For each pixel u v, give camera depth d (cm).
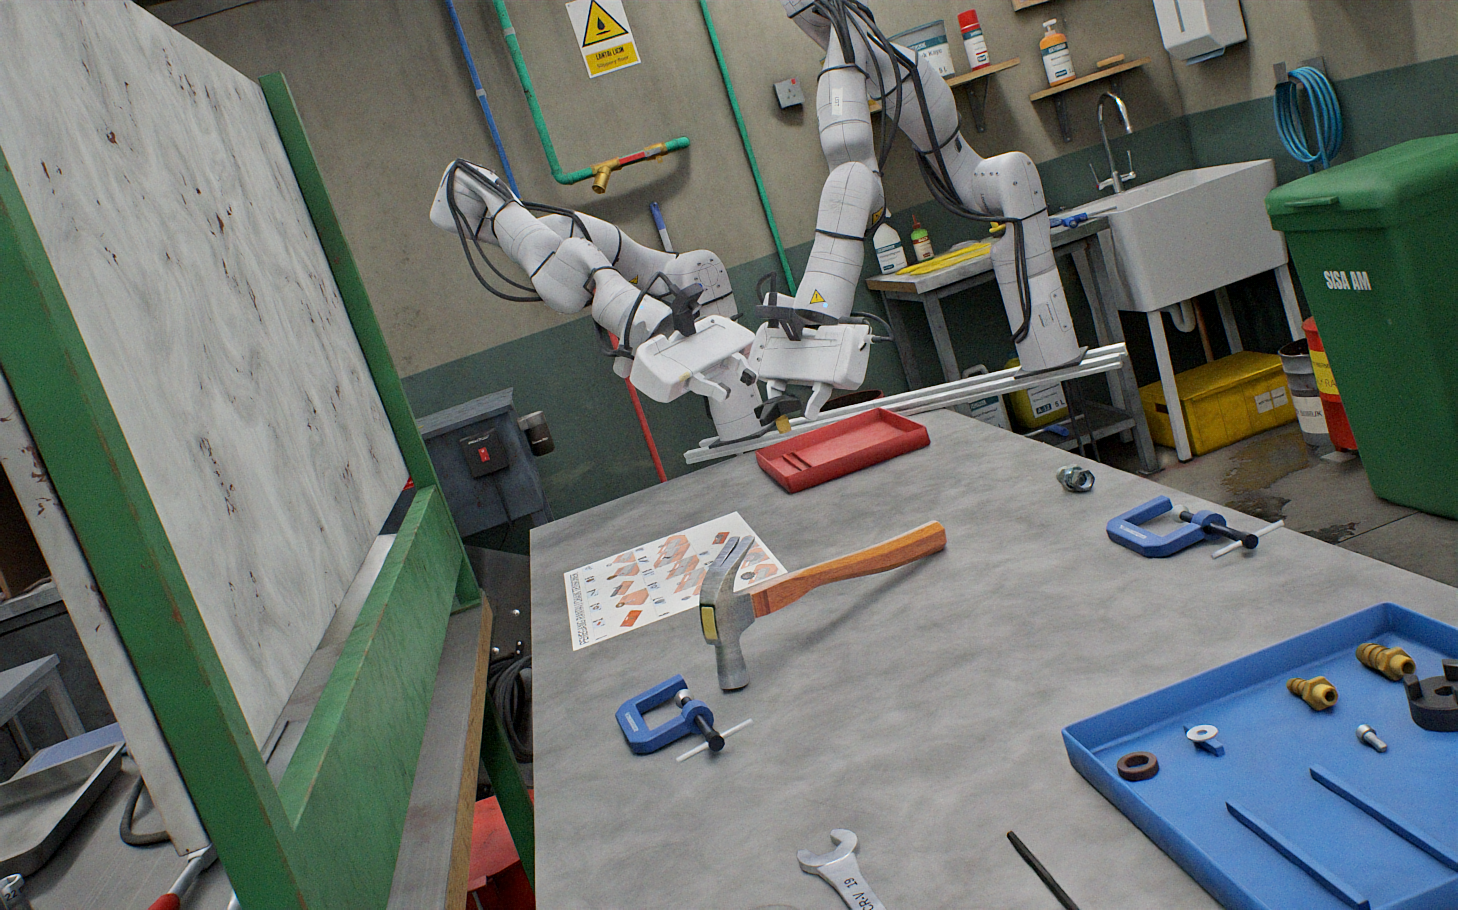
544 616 159.1
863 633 118.9
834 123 164.9
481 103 410.1
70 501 60.1
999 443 169.9
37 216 70.3
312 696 157.6
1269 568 104.1
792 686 112.0
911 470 171.0
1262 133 412.6
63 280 70.8
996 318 453.8
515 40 405.6
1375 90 354.5
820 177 436.2
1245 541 107.4
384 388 170.7
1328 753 75.2
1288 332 437.4
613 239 205.0
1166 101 452.8
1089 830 76.1
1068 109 447.3
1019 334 193.8
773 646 123.1
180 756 62.7
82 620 61.0
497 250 421.9
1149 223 395.0
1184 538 113.0
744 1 423.6
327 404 133.4
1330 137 380.2
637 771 105.1
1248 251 403.0
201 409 88.1
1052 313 191.8
